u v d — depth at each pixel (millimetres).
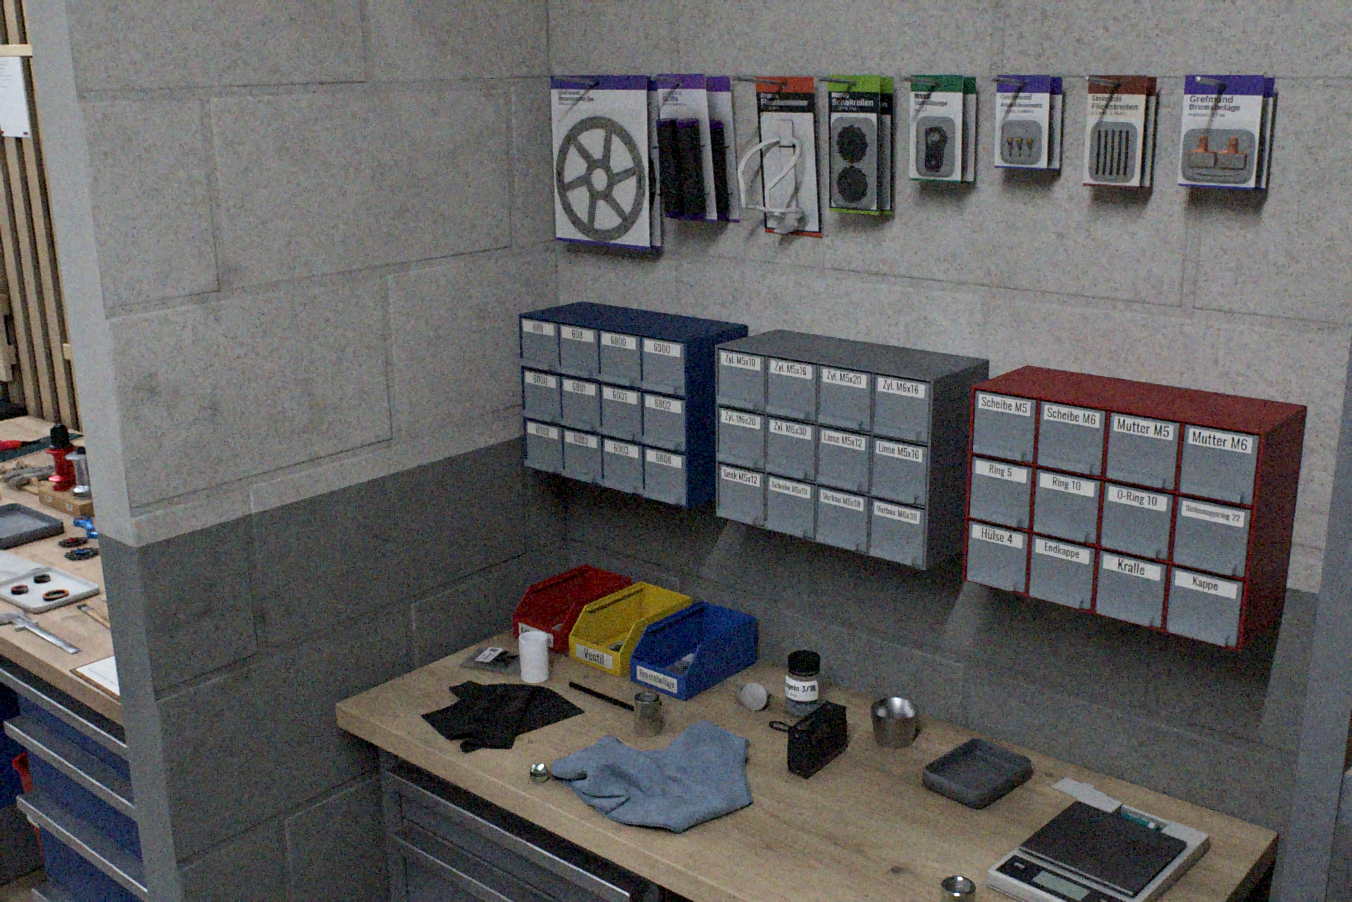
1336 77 1386
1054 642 1741
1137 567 1494
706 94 1819
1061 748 1768
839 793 1695
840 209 1750
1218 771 1633
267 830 1935
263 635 1875
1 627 2226
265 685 1890
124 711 1831
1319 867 1161
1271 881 1620
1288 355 1476
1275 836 1590
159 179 1646
